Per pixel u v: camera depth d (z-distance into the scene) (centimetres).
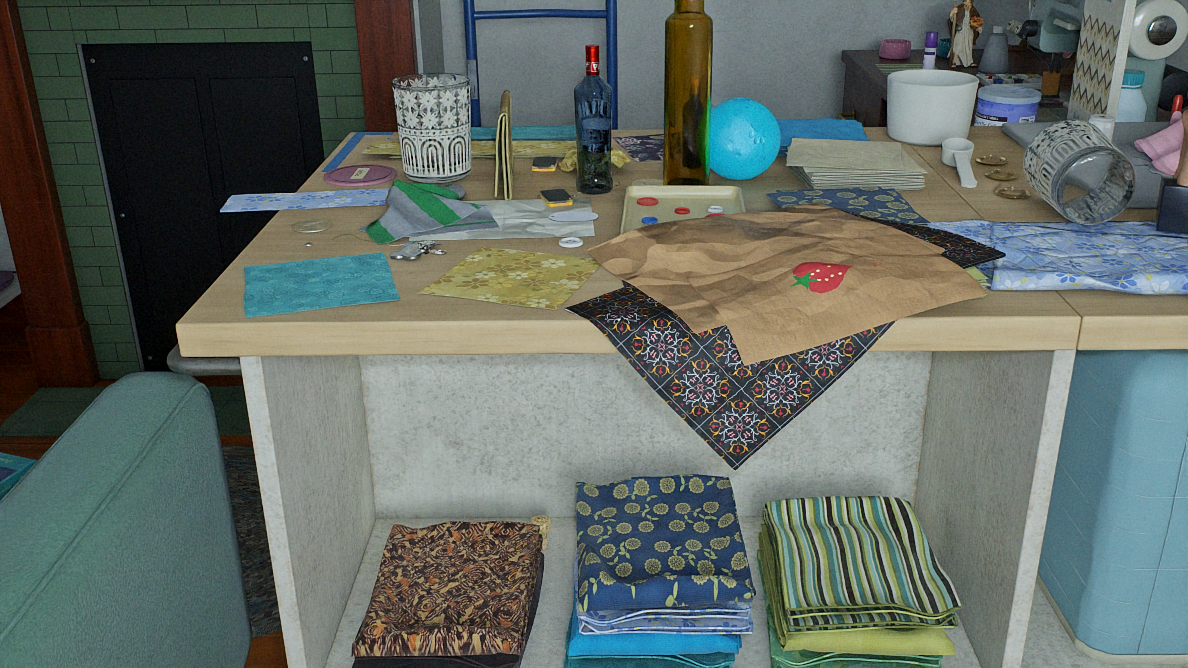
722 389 87.9
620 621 105.1
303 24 242.0
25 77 244.0
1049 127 112.6
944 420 121.5
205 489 138.7
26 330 266.5
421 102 119.5
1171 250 100.7
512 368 127.1
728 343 87.2
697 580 103.4
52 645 101.0
